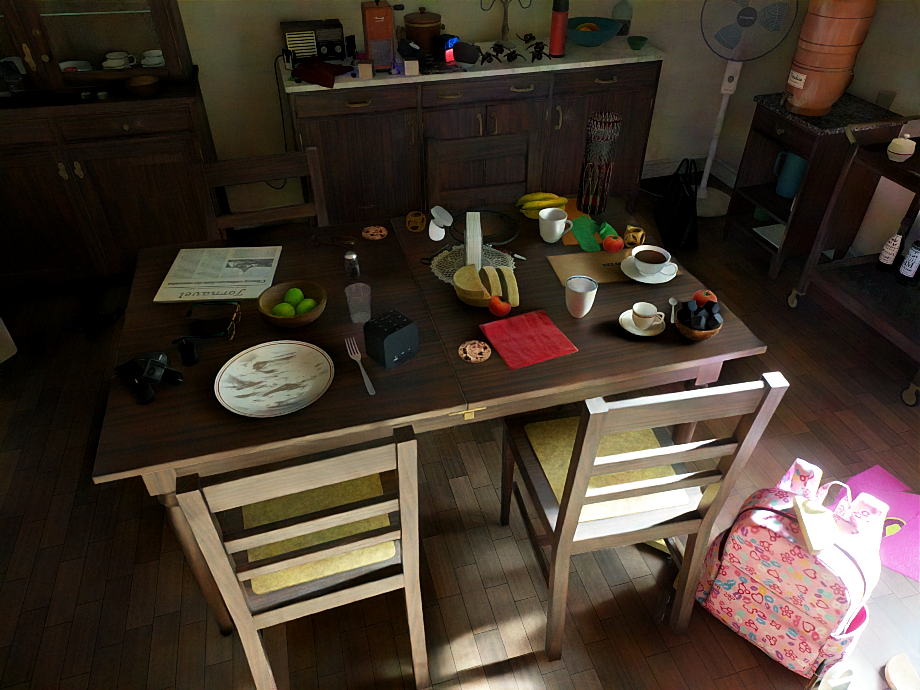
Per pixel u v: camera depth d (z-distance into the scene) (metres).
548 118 3.245
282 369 1.529
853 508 1.593
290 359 1.557
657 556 2.020
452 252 1.957
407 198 3.294
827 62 2.742
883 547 2.047
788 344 2.837
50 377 2.675
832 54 2.721
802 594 1.611
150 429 1.387
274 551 1.508
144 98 2.725
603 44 3.350
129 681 1.737
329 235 1.963
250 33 3.111
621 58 3.155
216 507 1.119
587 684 1.724
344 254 1.949
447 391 1.477
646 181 4.127
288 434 1.374
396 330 1.488
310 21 3.058
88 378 2.670
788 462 2.317
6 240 2.911
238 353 1.585
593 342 1.617
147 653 1.793
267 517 1.581
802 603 1.631
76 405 2.547
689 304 1.612
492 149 2.292
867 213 3.155
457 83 3.025
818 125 2.807
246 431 1.381
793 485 1.680
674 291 1.792
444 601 1.903
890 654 1.794
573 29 3.221
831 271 2.917
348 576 1.462
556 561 1.563
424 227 2.080
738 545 1.693
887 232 3.068
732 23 3.255
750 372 2.693
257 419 1.409
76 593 1.932
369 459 1.157
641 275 1.834
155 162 2.881
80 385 2.637
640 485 1.436
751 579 1.711
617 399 2.567
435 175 2.283
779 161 3.345
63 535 2.087
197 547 1.580
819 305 3.065
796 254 3.176
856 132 2.840
